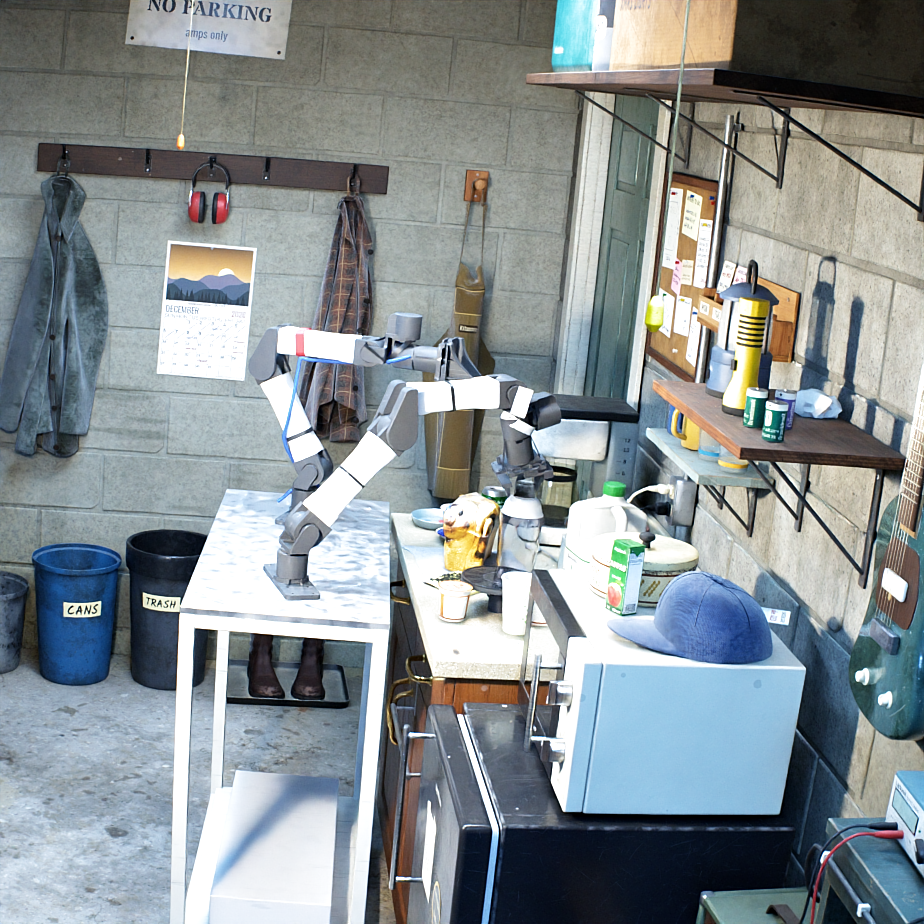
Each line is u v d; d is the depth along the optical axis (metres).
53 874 3.605
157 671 4.811
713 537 3.190
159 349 4.859
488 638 2.958
